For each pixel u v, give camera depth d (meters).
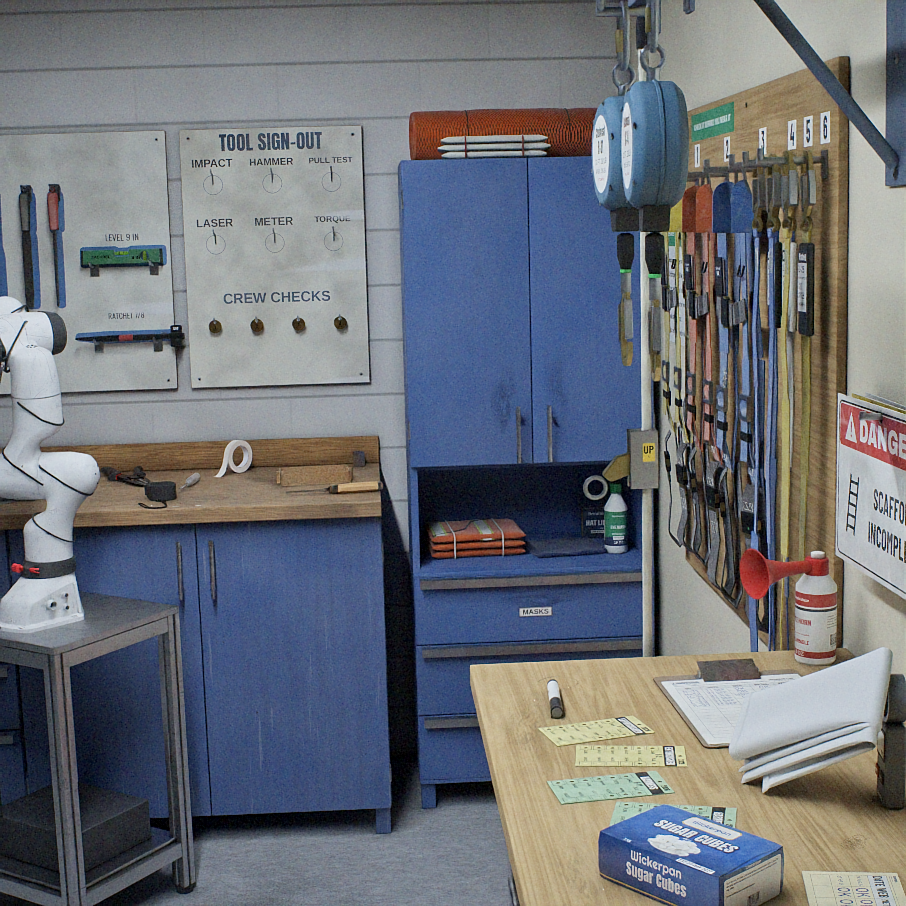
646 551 2.400
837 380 2.374
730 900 1.472
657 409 3.986
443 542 4.056
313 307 4.245
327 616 3.790
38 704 3.778
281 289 4.231
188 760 3.825
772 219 2.474
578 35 4.195
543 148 3.829
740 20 2.957
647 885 1.532
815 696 1.781
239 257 4.210
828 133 2.361
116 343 4.225
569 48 4.199
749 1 2.882
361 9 4.147
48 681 3.174
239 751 3.830
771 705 1.839
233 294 4.225
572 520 4.379
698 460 3.413
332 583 3.778
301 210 4.201
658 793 1.815
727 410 2.882
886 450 2.046
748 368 2.723
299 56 4.156
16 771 3.801
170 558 3.742
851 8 2.280
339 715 3.832
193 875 3.588
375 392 4.313
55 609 3.330
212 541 3.701
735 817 1.734
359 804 3.872
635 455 2.365
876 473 2.088
